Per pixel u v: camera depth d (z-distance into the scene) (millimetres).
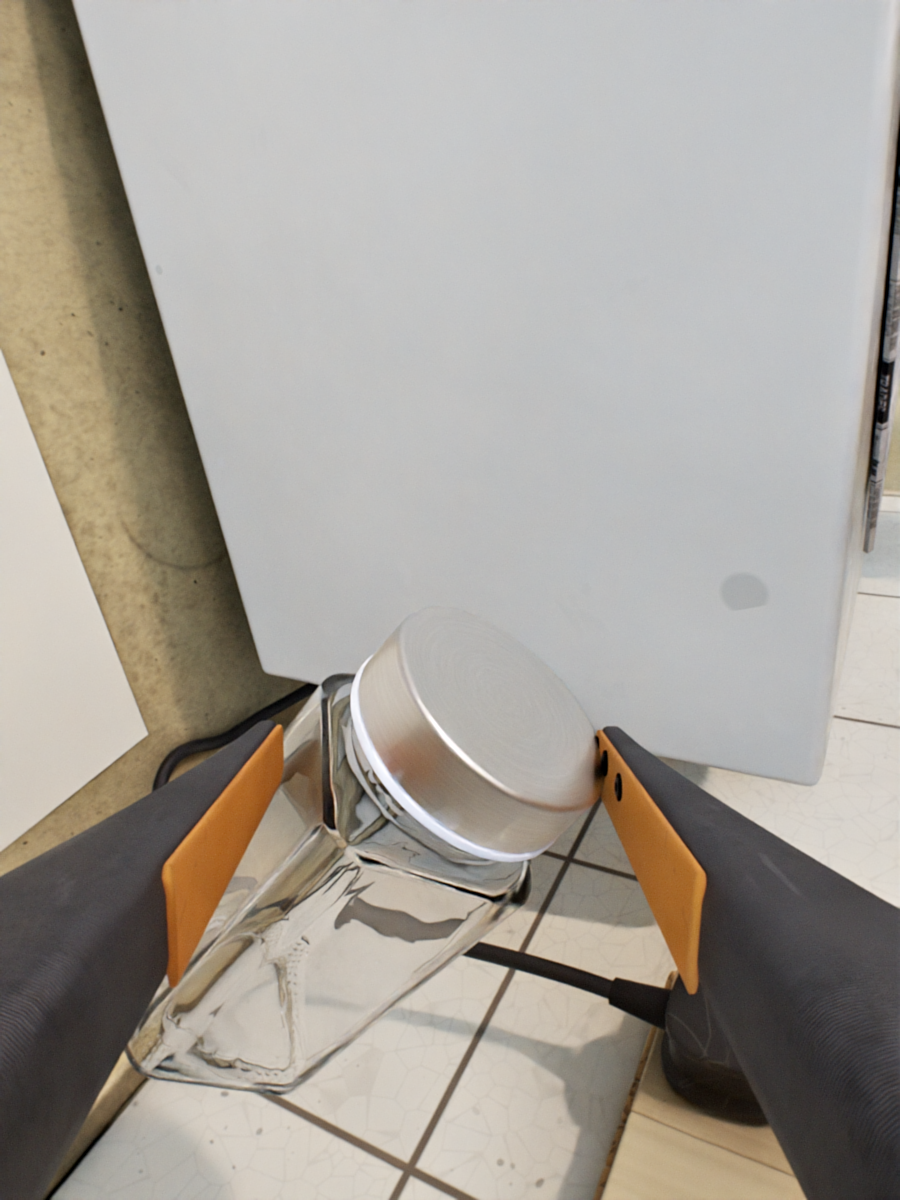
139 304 327
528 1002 323
